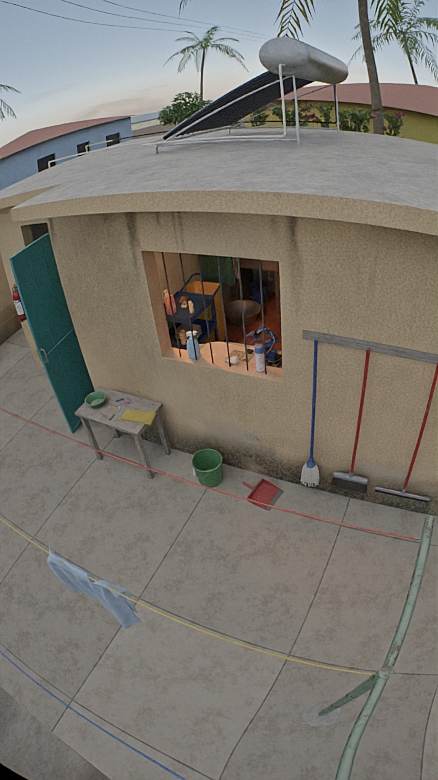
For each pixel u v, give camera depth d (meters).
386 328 2.450
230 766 1.645
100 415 3.589
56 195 2.552
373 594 2.747
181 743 1.779
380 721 1.810
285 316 2.690
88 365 3.854
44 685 2.036
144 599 2.829
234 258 4.964
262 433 3.435
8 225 4.041
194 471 3.678
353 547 3.103
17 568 2.957
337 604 2.721
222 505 3.529
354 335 2.569
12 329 6.162
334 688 2.139
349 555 3.049
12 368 5.415
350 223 2.158
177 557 3.136
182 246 2.670
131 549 3.197
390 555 2.998
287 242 2.377
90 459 4.013
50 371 3.838
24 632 2.423
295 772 1.595
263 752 1.719
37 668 2.153
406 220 1.699
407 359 2.512
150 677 2.267
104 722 1.862
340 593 2.793
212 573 3.012
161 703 2.072
